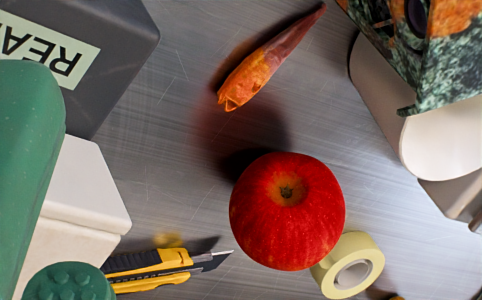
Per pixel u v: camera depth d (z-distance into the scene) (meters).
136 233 0.569
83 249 0.347
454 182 0.609
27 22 0.334
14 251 0.115
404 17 0.387
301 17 0.505
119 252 0.575
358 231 0.668
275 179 0.530
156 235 0.578
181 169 0.547
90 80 0.365
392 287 0.744
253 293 0.667
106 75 0.366
